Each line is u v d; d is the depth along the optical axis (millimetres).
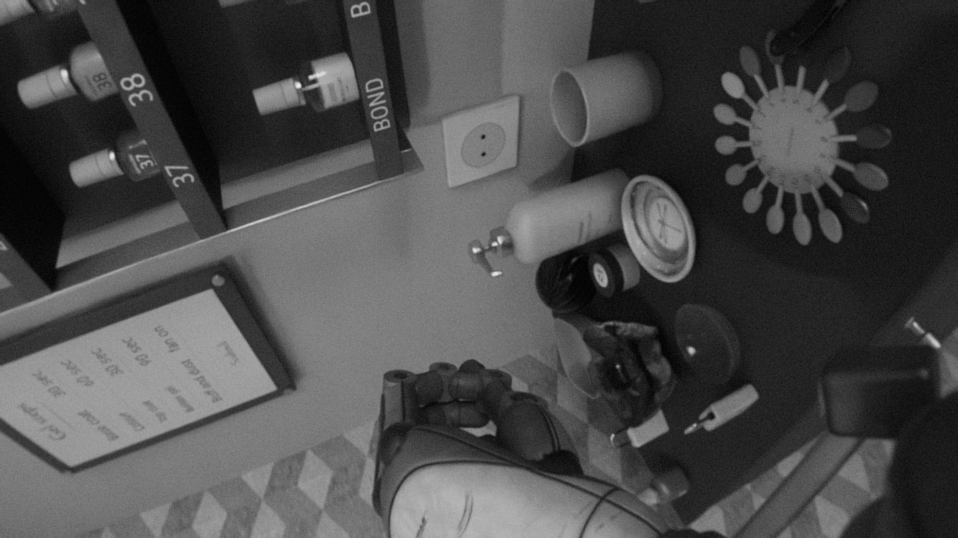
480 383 261
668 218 446
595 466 758
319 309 593
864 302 291
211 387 578
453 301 692
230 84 366
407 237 573
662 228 459
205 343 528
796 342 355
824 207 299
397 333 689
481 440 190
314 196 372
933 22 204
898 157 245
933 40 207
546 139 559
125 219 417
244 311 523
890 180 254
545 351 891
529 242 481
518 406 209
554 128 553
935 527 52
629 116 410
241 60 358
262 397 633
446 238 601
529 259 498
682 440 552
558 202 480
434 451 185
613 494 163
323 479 766
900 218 254
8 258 293
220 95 369
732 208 380
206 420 618
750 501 705
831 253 306
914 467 61
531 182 596
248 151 408
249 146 406
